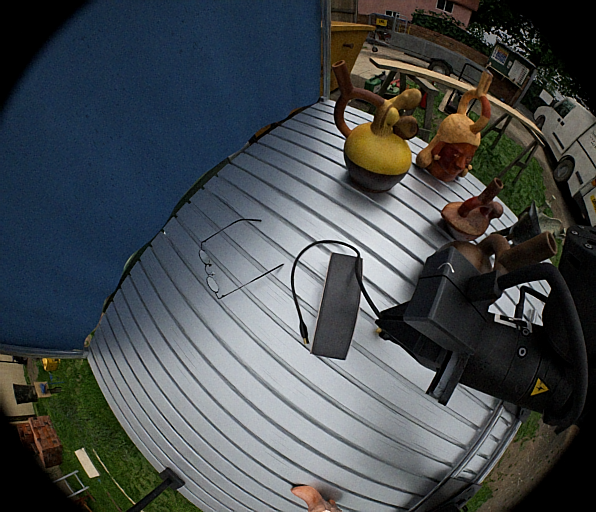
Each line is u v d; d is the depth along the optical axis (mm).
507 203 1221
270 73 351
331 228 361
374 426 239
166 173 350
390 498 149
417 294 83
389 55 3053
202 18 137
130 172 262
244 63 288
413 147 431
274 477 202
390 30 2970
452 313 64
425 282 81
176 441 230
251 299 332
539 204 1152
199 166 425
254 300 339
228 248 366
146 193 321
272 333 305
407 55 3264
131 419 241
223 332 311
